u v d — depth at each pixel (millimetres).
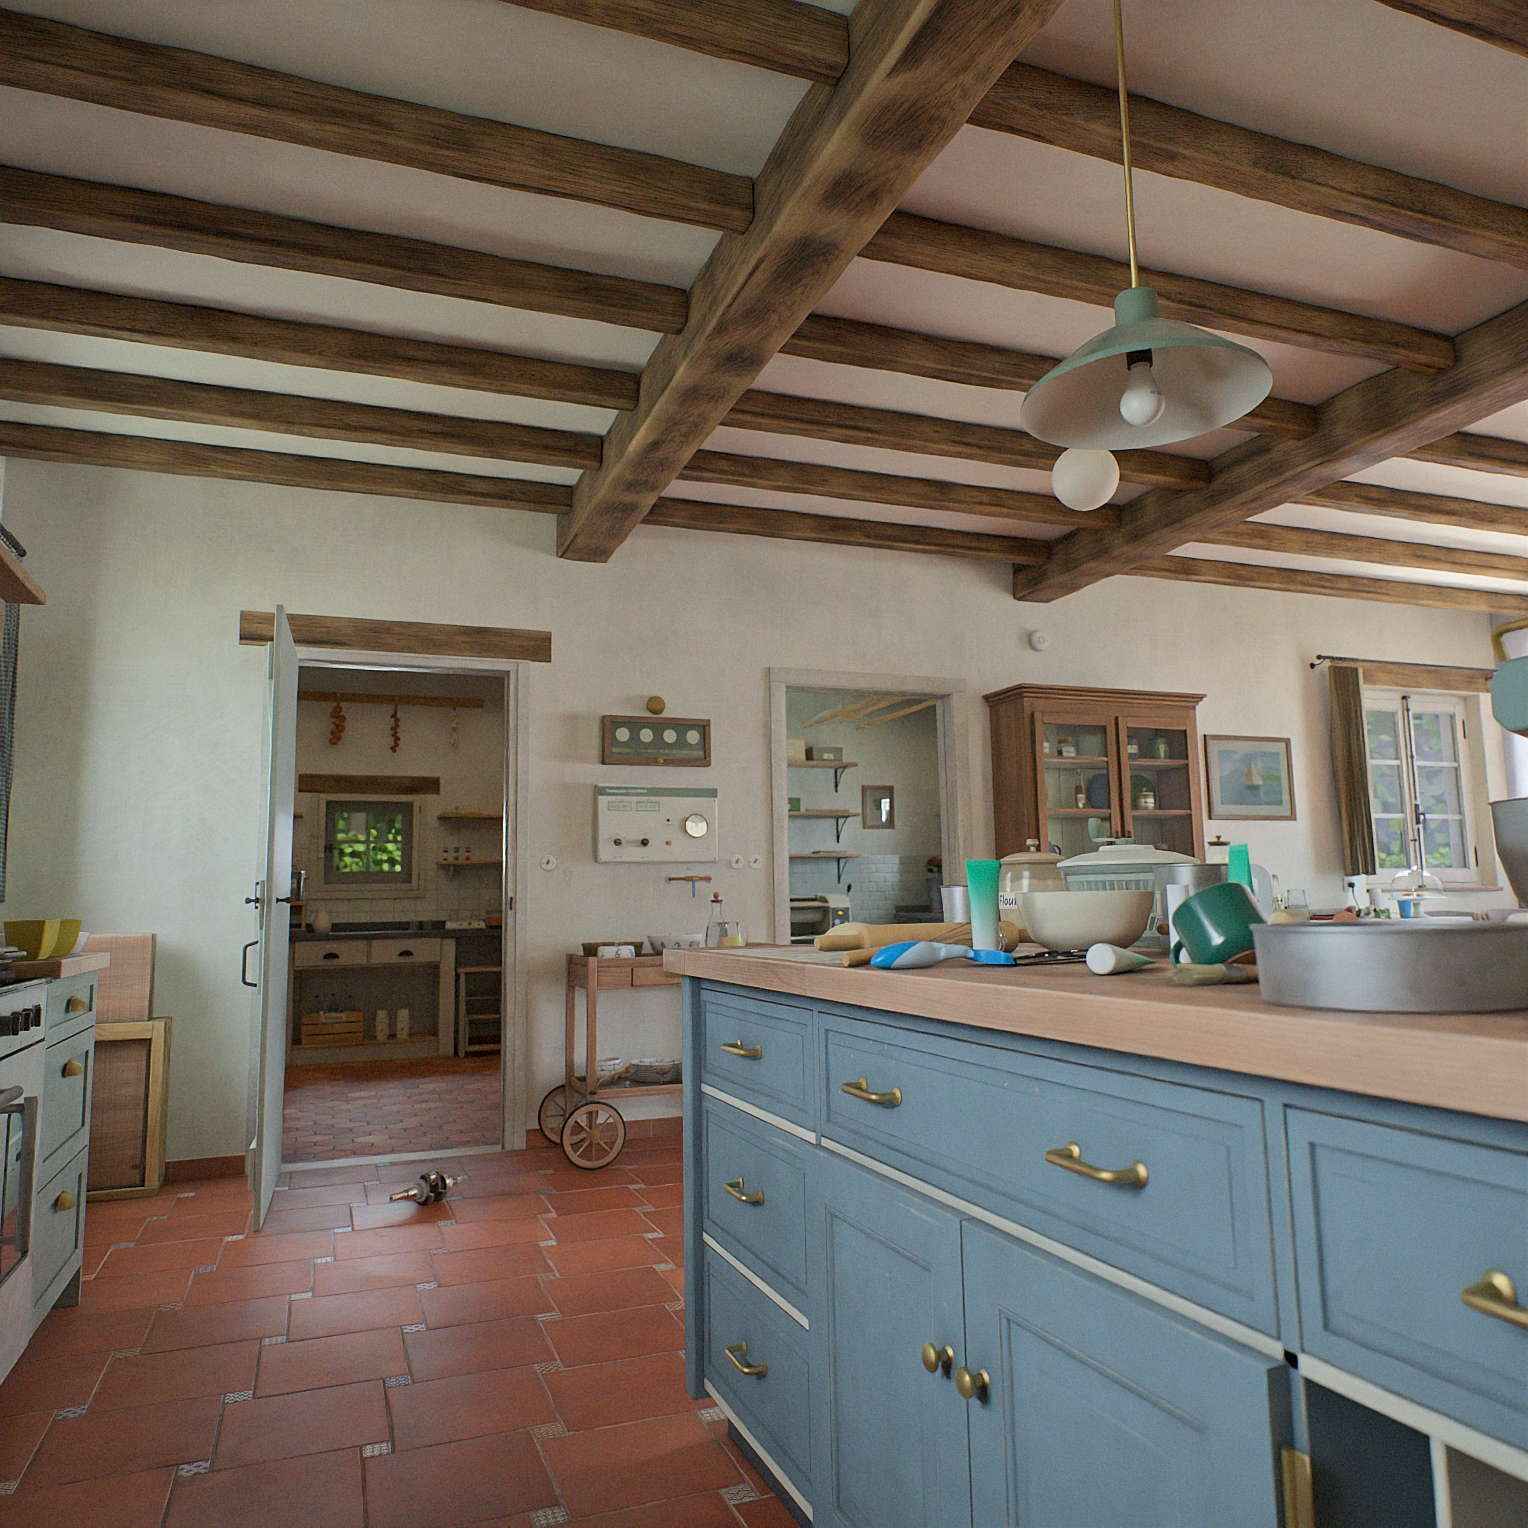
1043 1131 1189
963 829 5774
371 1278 3172
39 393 3714
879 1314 1472
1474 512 5300
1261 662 6647
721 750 5375
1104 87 2560
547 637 5131
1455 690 7195
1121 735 5789
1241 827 6442
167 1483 2051
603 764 5151
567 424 4294
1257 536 5540
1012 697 5698
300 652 4756
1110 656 6260
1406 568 6425
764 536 5293
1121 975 1293
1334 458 4171
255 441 4395
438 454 4554
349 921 8227
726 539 5519
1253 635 6651
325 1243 3515
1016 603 6080
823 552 5701
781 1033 1870
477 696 8758
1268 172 2699
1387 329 3609
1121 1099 1082
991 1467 1220
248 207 2937
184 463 4361
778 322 3118
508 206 2953
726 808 5348
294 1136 5201
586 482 4635
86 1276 3237
